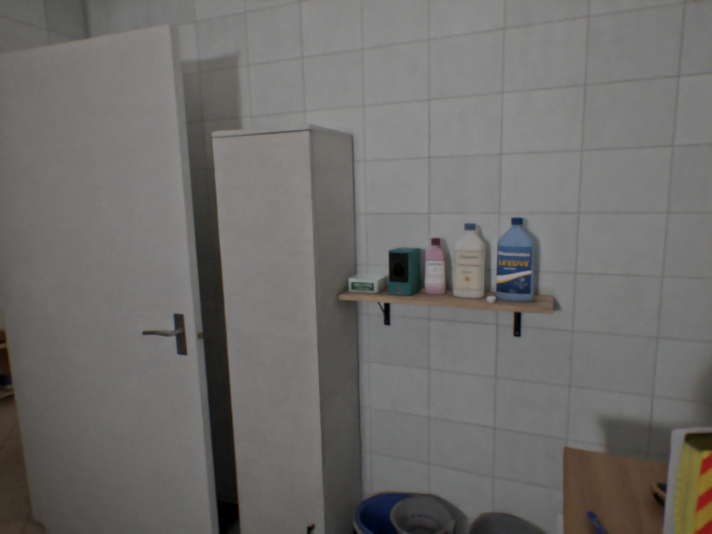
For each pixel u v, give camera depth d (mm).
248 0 1914
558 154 1578
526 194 1636
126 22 2160
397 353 1914
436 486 1943
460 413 1854
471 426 1845
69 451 2014
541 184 1613
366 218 1872
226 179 1670
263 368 1740
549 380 1706
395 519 1822
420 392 1903
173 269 1664
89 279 1812
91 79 1654
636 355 1586
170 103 1558
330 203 1680
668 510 601
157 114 1583
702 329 1503
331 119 1861
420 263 1818
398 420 1961
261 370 1745
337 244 1747
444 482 1927
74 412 1963
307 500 1761
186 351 1699
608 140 1518
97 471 1973
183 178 1594
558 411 1711
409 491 1994
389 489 2030
